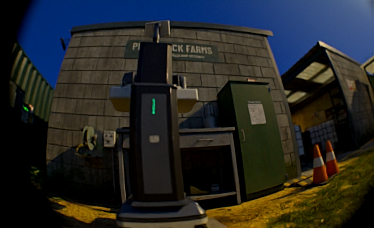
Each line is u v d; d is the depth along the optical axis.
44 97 3.330
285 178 1.763
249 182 1.653
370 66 4.059
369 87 4.252
